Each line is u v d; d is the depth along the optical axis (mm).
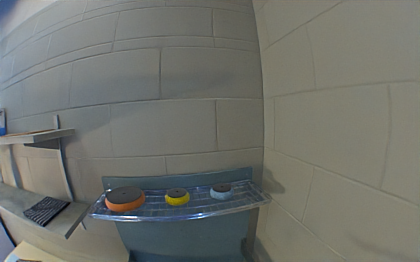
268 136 583
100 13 415
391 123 135
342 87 247
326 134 307
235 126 587
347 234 199
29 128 375
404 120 105
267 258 529
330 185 285
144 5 458
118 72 473
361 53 176
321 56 288
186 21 505
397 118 120
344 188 241
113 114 485
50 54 373
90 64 441
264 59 556
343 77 238
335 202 260
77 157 461
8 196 225
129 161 513
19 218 182
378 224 127
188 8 499
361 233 162
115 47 458
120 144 500
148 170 531
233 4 535
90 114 463
